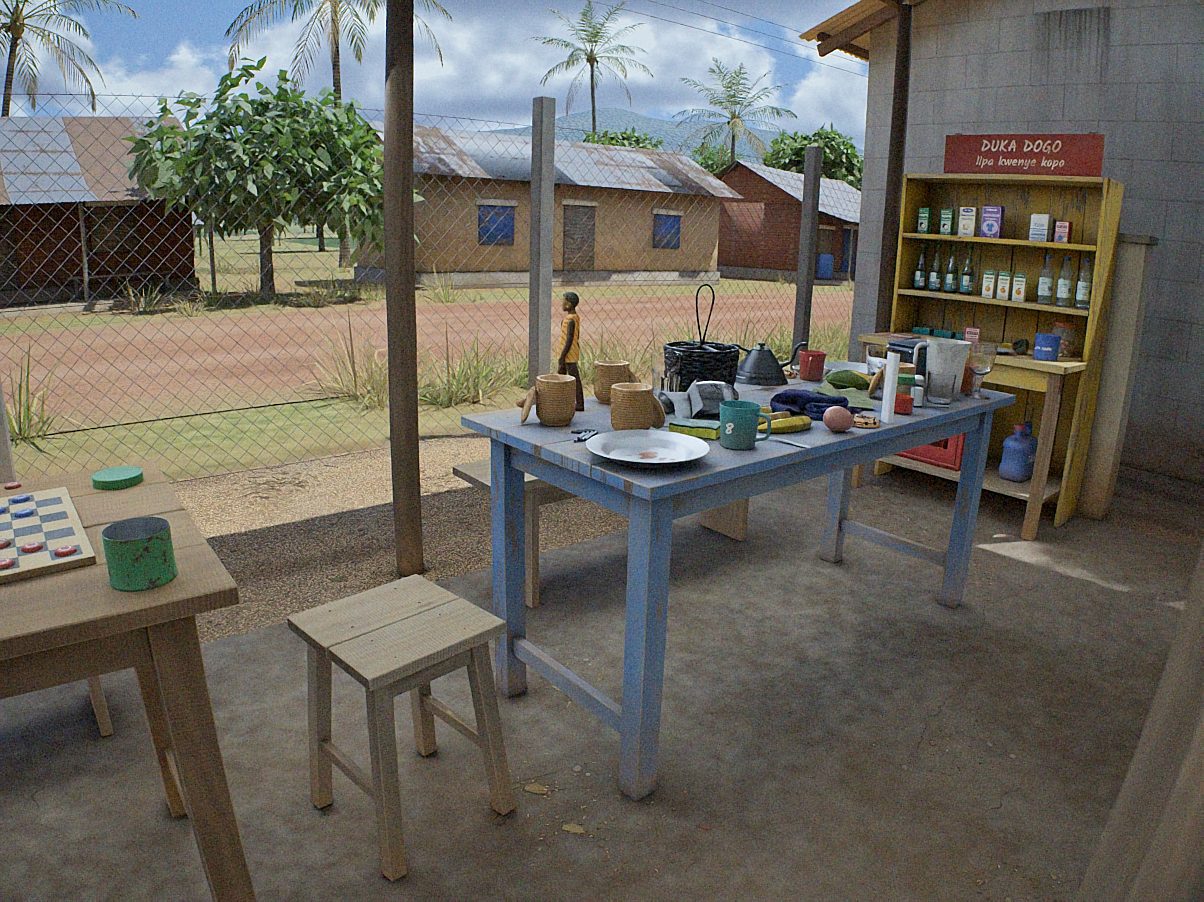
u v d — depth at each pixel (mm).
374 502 3361
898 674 2089
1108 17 3899
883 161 5282
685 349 2027
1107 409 3252
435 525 3122
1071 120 4219
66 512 1055
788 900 1313
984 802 1555
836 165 38472
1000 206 3343
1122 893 198
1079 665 2107
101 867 1259
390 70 2200
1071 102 4195
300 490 3478
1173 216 3869
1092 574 2752
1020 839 1432
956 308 3738
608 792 1609
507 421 1753
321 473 3739
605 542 2999
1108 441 3269
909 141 5097
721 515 3110
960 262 3679
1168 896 124
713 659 2167
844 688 2022
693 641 2265
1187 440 4006
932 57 4835
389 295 2391
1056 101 4265
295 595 2456
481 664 1429
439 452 4171
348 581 2580
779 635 2309
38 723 1655
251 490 3449
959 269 3690
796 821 1523
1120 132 4007
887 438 1951
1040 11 4206
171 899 1216
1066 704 1912
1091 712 1868
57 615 781
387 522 3127
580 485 1587
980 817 1509
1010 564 2851
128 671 1929
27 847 1268
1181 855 125
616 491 1499
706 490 1520
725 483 1554
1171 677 194
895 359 1810
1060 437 3420
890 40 5046
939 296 3548
